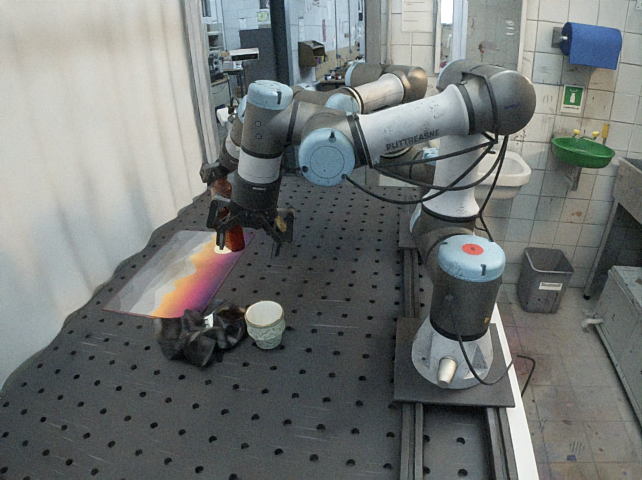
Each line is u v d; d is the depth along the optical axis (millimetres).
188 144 1229
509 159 1757
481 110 393
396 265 891
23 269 625
